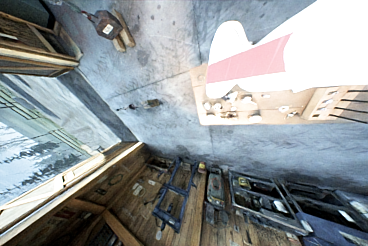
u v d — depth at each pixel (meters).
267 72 0.058
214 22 0.809
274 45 0.051
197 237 1.464
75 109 3.983
